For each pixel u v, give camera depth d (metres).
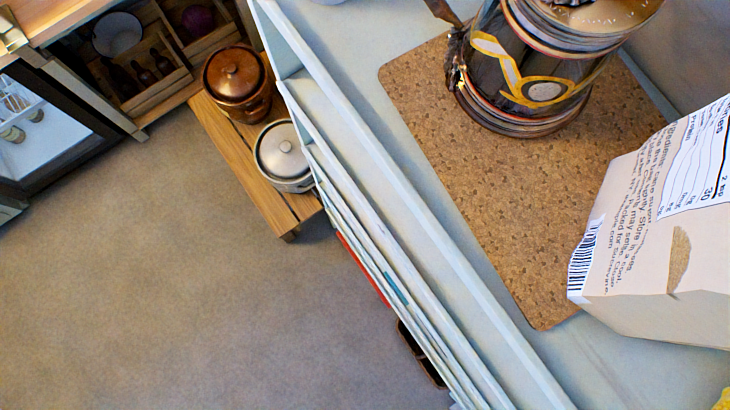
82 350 2.031
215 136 1.928
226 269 2.088
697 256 0.231
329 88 0.410
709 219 0.234
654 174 0.302
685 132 0.291
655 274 0.262
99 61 2.147
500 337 0.650
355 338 2.028
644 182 0.313
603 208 0.365
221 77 1.668
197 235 2.117
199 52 2.067
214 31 2.007
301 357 2.016
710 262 0.222
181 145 2.195
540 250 0.388
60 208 2.147
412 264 0.660
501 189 0.398
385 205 0.685
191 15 2.042
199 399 1.989
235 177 2.164
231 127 1.934
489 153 0.404
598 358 0.375
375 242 0.977
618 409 0.368
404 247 0.674
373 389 1.989
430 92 0.414
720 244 0.223
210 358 2.020
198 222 2.128
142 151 2.192
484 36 0.342
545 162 0.402
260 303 2.059
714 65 0.359
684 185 0.266
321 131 0.707
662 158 0.301
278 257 2.095
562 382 0.372
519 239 0.390
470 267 0.380
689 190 0.260
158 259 2.099
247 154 1.912
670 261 0.251
